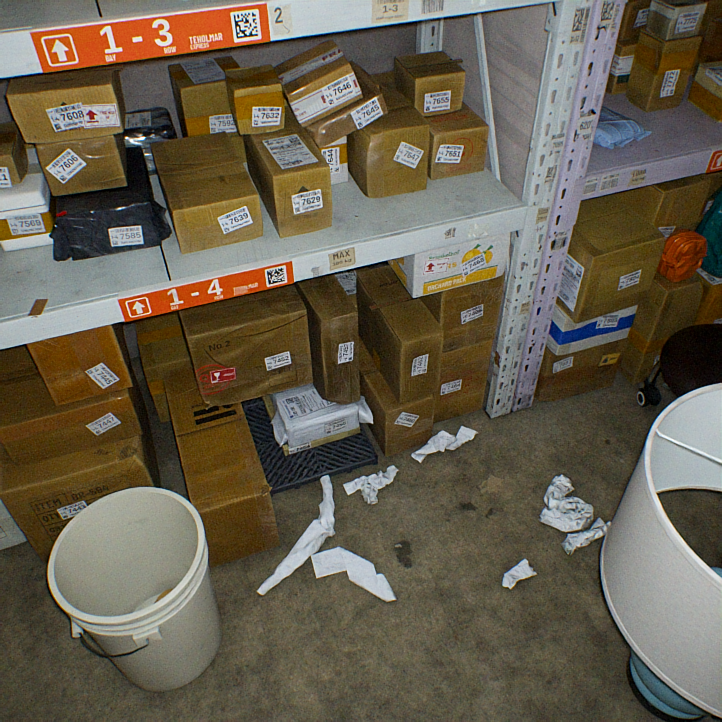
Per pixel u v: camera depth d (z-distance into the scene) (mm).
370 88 1351
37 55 917
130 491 1286
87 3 980
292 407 1733
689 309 1816
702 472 1240
